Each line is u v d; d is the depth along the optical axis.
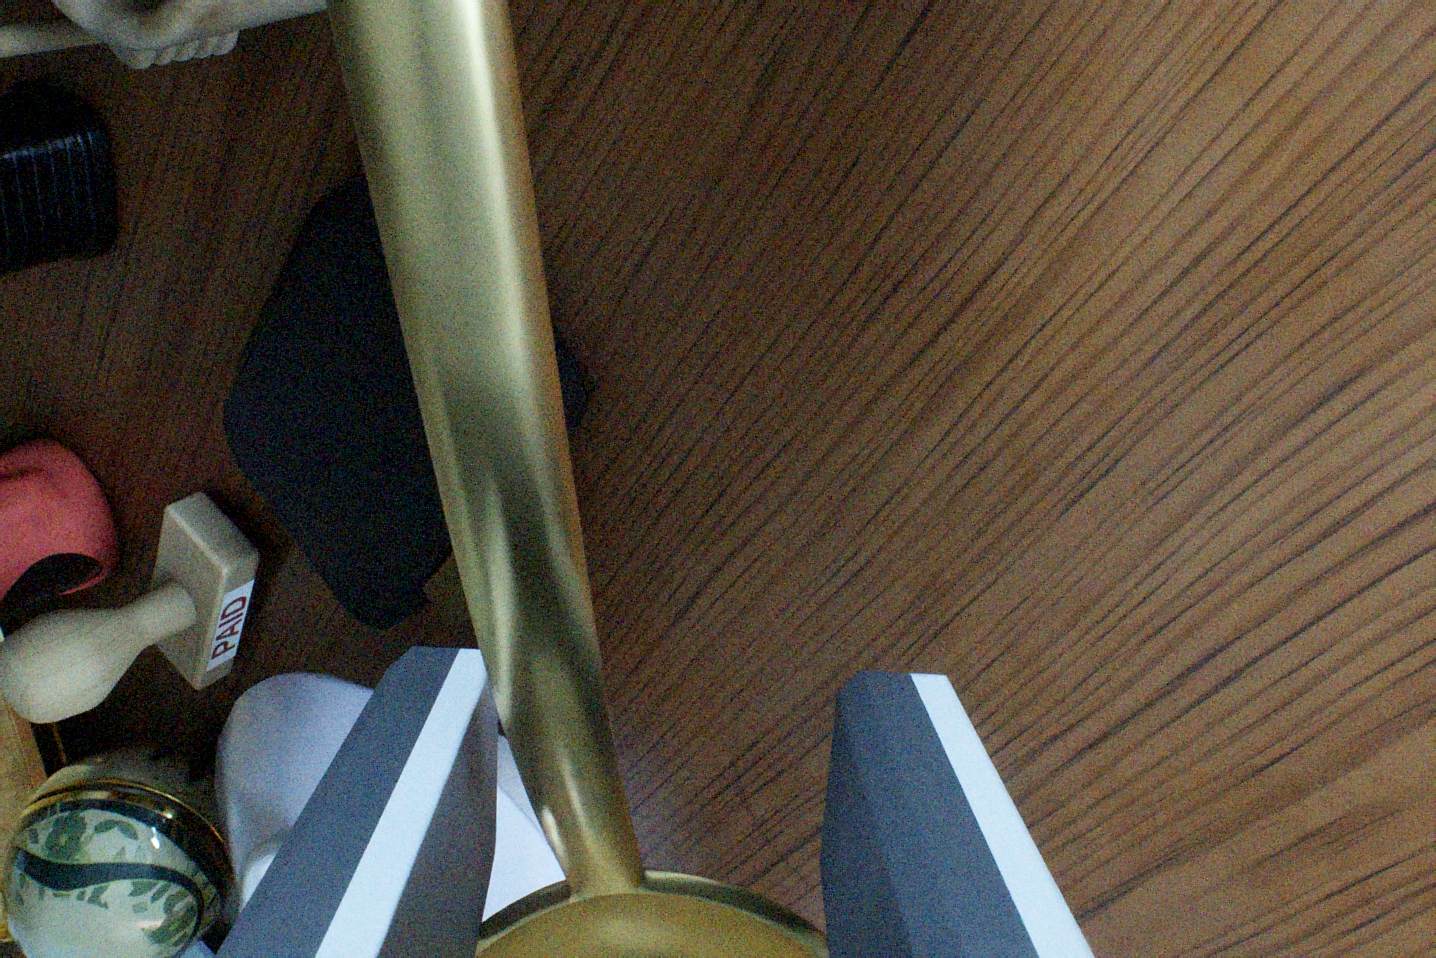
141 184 0.375
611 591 0.318
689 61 0.249
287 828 0.342
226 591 0.400
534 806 0.092
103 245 0.391
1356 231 0.191
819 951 0.112
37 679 0.370
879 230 0.238
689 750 0.322
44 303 0.435
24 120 0.366
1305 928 0.238
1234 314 0.206
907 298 0.240
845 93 0.232
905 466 0.253
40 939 0.437
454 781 0.091
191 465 0.416
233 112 0.338
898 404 0.249
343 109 0.312
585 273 0.285
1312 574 0.213
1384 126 0.184
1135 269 0.212
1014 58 0.212
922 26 0.219
